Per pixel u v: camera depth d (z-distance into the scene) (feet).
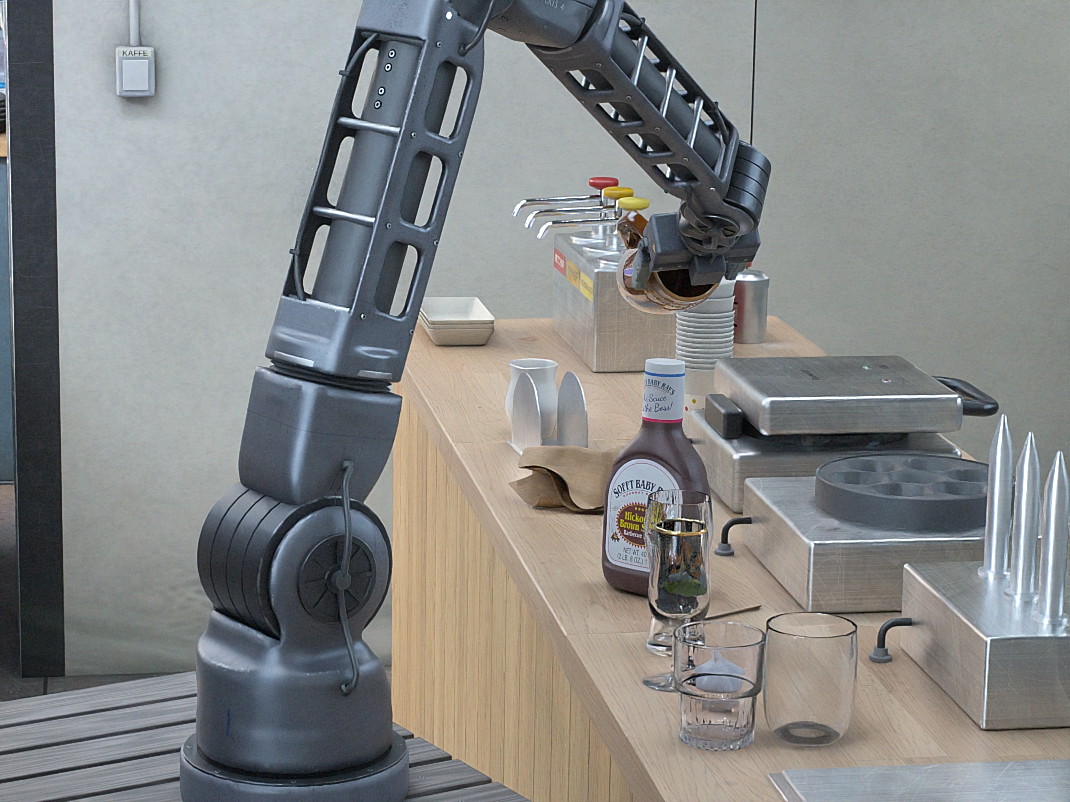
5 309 22.768
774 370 10.717
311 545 7.557
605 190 13.253
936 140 18.137
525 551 9.703
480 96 17.591
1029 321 18.501
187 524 17.863
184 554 17.901
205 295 17.573
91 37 17.126
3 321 22.786
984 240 18.332
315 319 7.622
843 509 9.234
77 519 17.741
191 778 7.744
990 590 8.280
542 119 17.686
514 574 9.746
